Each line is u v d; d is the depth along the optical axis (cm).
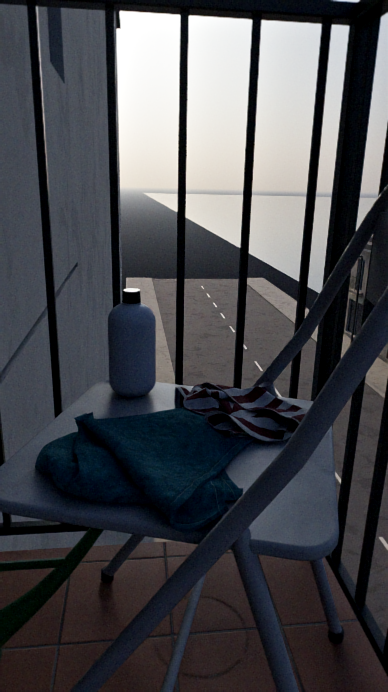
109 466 53.6
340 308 91.4
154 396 77.8
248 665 84.4
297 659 85.7
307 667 84.3
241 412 68.7
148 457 55.4
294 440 40.3
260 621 48.3
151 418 63.7
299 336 76.1
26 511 50.9
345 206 90.3
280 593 99.6
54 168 372.7
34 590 82.4
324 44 82.5
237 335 96.3
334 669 84.1
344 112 86.2
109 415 71.1
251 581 47.2
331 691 80.4
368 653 87.1
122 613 94.1
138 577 102.9
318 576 85.7
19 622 81.7
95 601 96.7
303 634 90.6
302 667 84.3
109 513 49.9
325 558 109.4
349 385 37.6
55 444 59.3
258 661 85.2
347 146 87.2
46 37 345.0
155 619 48.2
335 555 95.4
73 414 71.1
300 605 96.9
